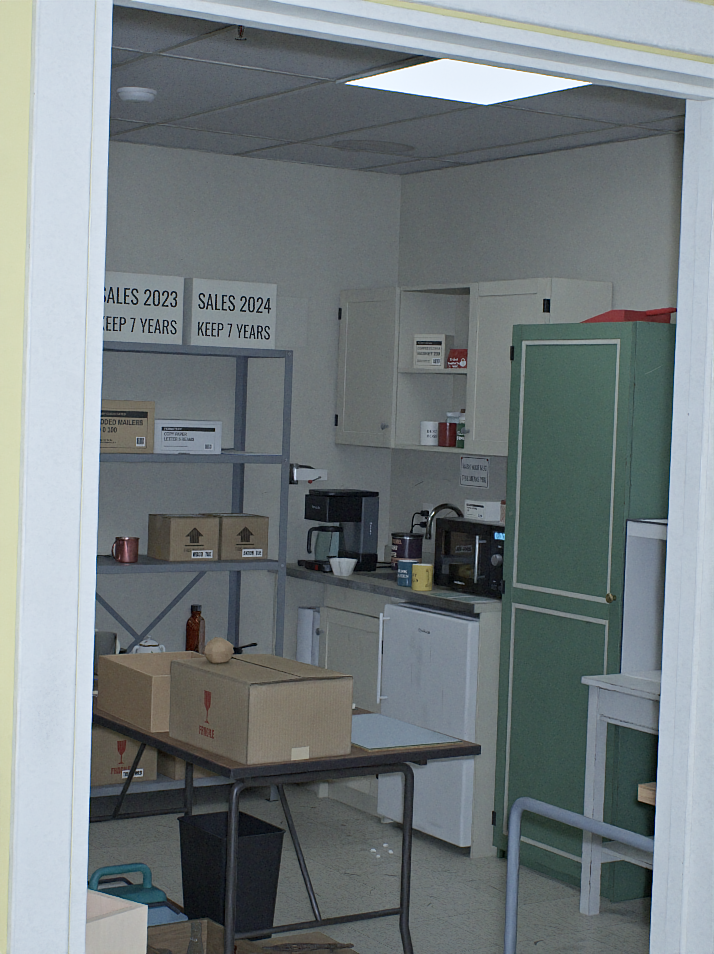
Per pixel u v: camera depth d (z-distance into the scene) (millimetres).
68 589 1751
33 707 1737
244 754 4004
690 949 2319
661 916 2366
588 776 5614
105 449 6672
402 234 7692
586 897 5619
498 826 6252
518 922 5516
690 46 2157
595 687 5589
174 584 7210
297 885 5845
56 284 1726
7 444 1722
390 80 5387
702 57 2188
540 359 6082
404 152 7033
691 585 2305
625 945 5319
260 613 7438
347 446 7628
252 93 5782
